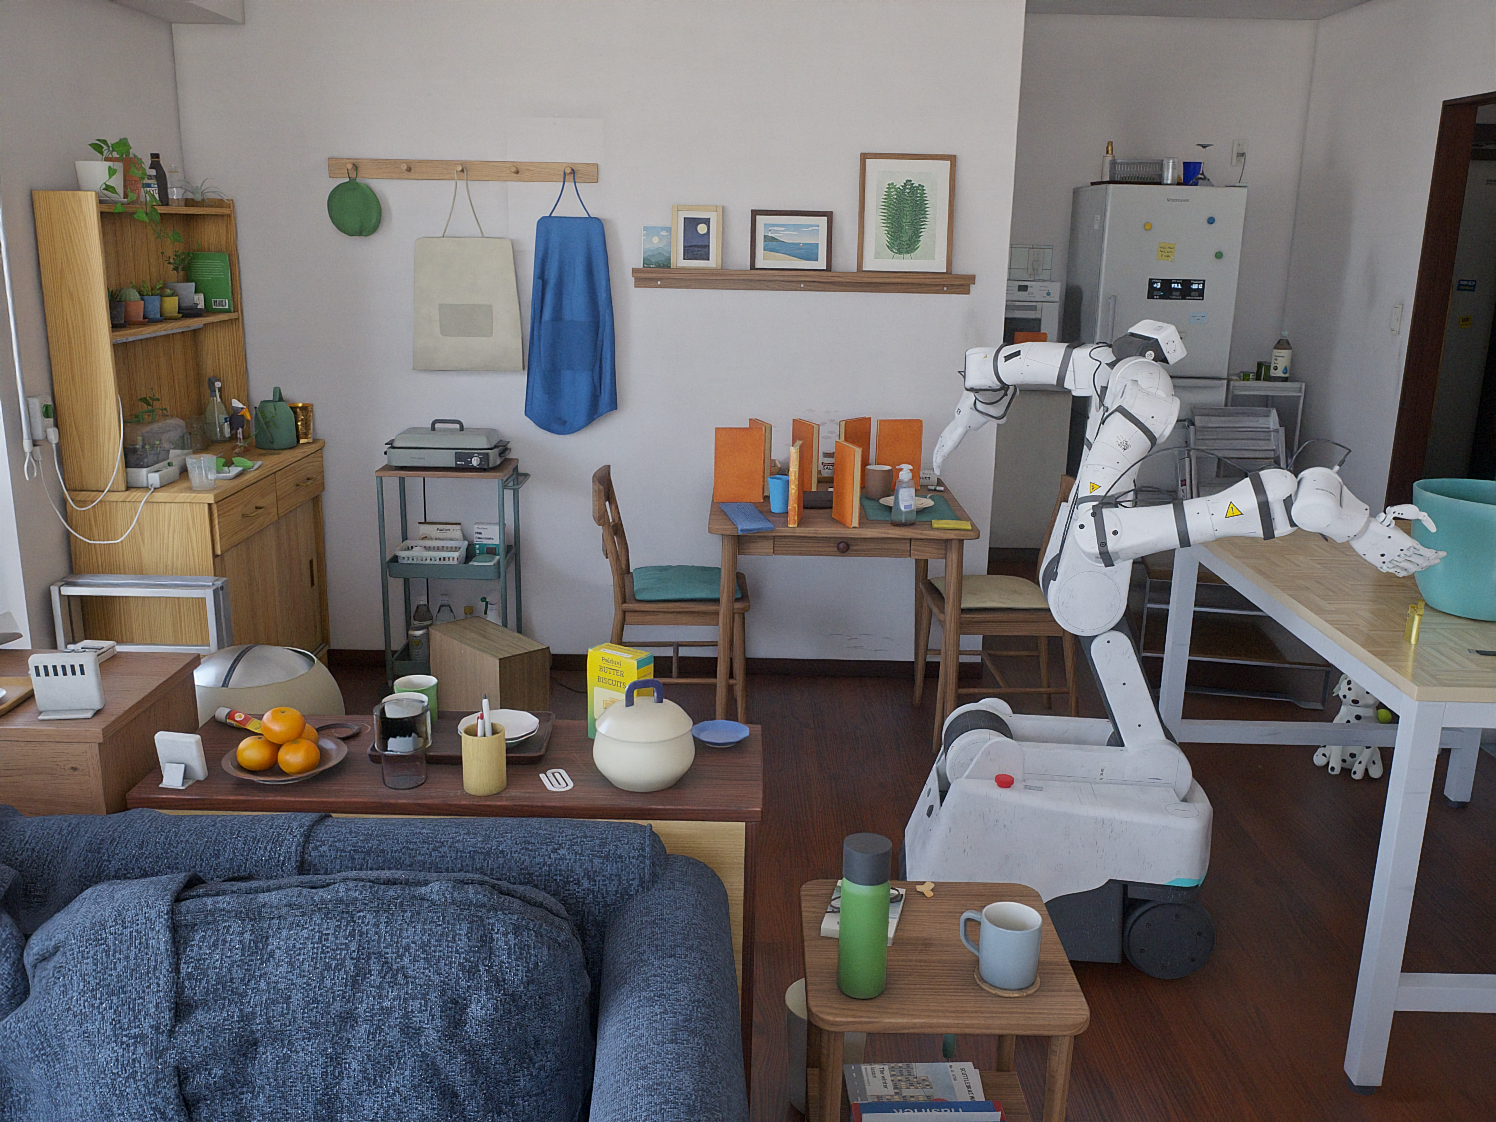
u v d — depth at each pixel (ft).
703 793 6.217
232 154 13.370
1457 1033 8.314
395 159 13.337
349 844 5.389
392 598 14.571
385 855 5.363
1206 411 18.929
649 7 13.001
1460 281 21.222
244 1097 4.403
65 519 11.230
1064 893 8.674
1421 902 9.962
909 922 6.363
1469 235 21.042
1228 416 18.956
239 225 13.550
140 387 12.419
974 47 13.084
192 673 7.041
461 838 5.452
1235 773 12.303
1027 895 6.645
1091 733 9.518
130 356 12.203
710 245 13.474
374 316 13.783
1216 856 10.644
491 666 12.283
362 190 13.272
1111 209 18.315
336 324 13.806
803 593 14.539
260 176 13.425
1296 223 20.423
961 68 13.136
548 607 14.591
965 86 13.179
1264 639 14.650
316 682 8.268
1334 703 14.214
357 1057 4.390
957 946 6.157
